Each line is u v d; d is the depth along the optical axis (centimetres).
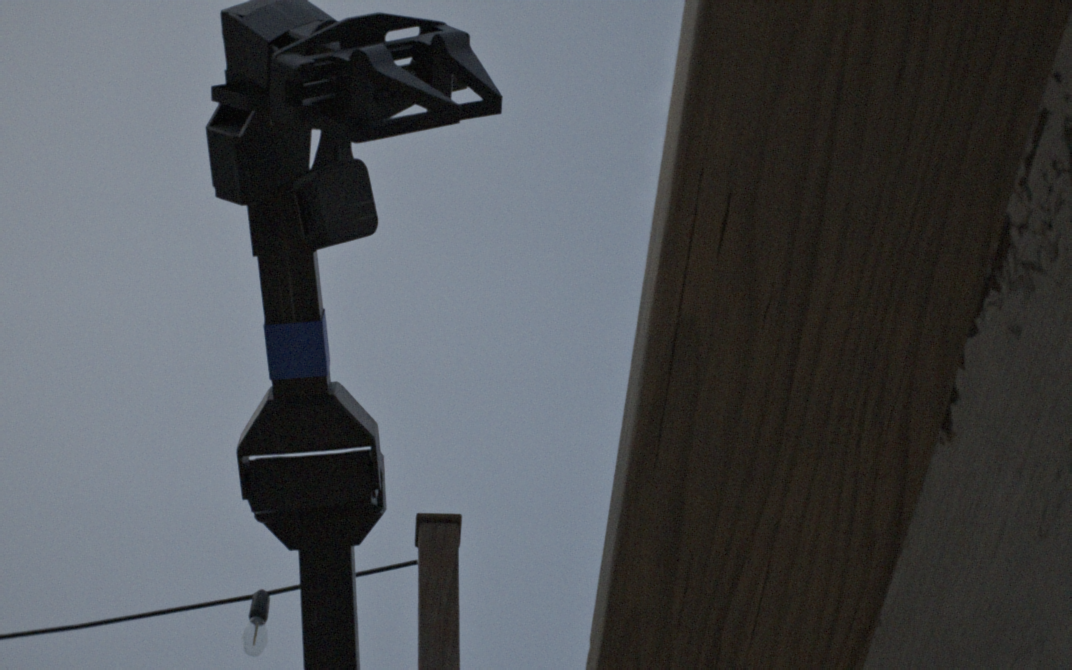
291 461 164.9
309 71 142.1
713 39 84.8
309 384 162.5
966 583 102.3
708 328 96.1
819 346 97.1
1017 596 98.3
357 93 142.9
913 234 92.5
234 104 153.8
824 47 85.3
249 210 157.9
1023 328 92.6
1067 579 94.0
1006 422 95.7
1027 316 92.1
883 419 100.7
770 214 91.4
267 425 162.9
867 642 112.8
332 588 170.1
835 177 90.1
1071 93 85.6
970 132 88.6
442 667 374.3
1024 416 94.2
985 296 94.9
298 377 162.2
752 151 88.9
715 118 87.6
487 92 143.1
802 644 112.7
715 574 108.4
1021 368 93.5
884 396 99.6
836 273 94.0
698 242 92.4
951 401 99.7
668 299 94.8
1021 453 95.1
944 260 93.6
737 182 90.1
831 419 100.6
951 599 104.0
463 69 144.7
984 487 98.8
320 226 151.0
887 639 111.1
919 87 86.9
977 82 86.8
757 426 100.8
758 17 84.2
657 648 112.6
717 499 104.3
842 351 97.4
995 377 95.7
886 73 86.3
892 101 87.3
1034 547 95.9
